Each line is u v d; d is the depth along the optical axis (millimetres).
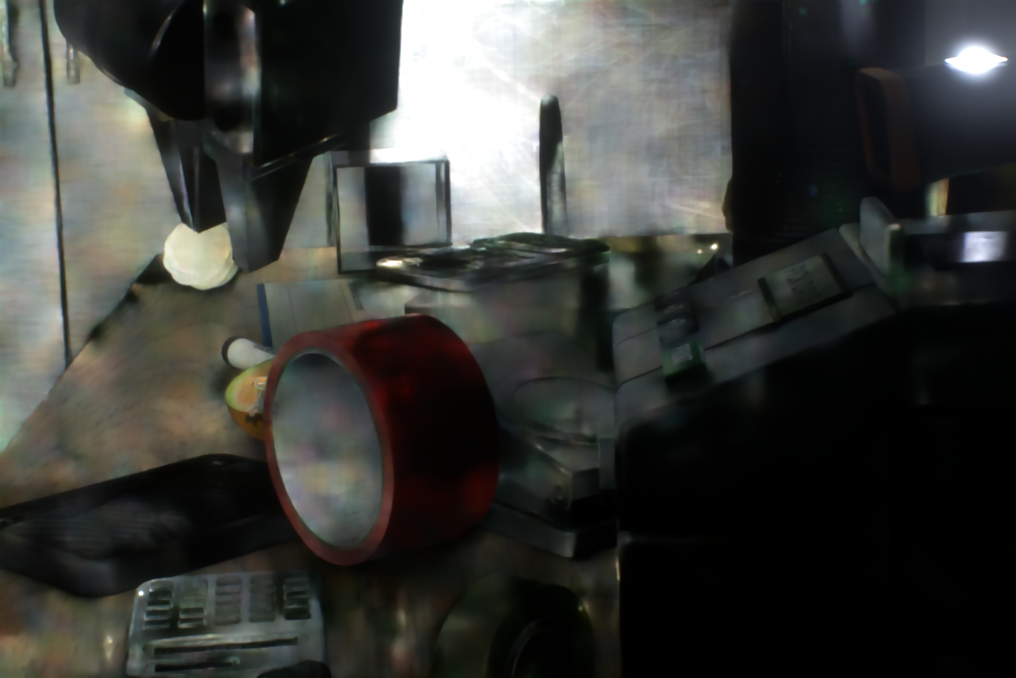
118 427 1069
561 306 997
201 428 1061
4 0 2289
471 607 629
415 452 801
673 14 2840
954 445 654
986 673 668
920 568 662
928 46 1705
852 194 1077
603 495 716
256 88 562
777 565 664
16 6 2333
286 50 561
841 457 657
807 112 1071
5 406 2420
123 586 811
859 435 655
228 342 1192
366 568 833
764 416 655
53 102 2354
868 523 661
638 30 2843
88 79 2350
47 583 828
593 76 2854
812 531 663
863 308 670
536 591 632
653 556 666
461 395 817
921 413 659
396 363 811
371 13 577
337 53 576
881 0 1061
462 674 620
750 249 1108
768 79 1079
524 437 852
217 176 648
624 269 1086
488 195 2883
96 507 866
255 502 870
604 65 2852
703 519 663
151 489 890
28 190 2373
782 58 1071
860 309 671
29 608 799
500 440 863
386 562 839
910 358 651
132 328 1314
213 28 565
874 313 658
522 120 2864
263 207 624
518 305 1003
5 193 2373
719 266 1437
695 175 2883
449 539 847
